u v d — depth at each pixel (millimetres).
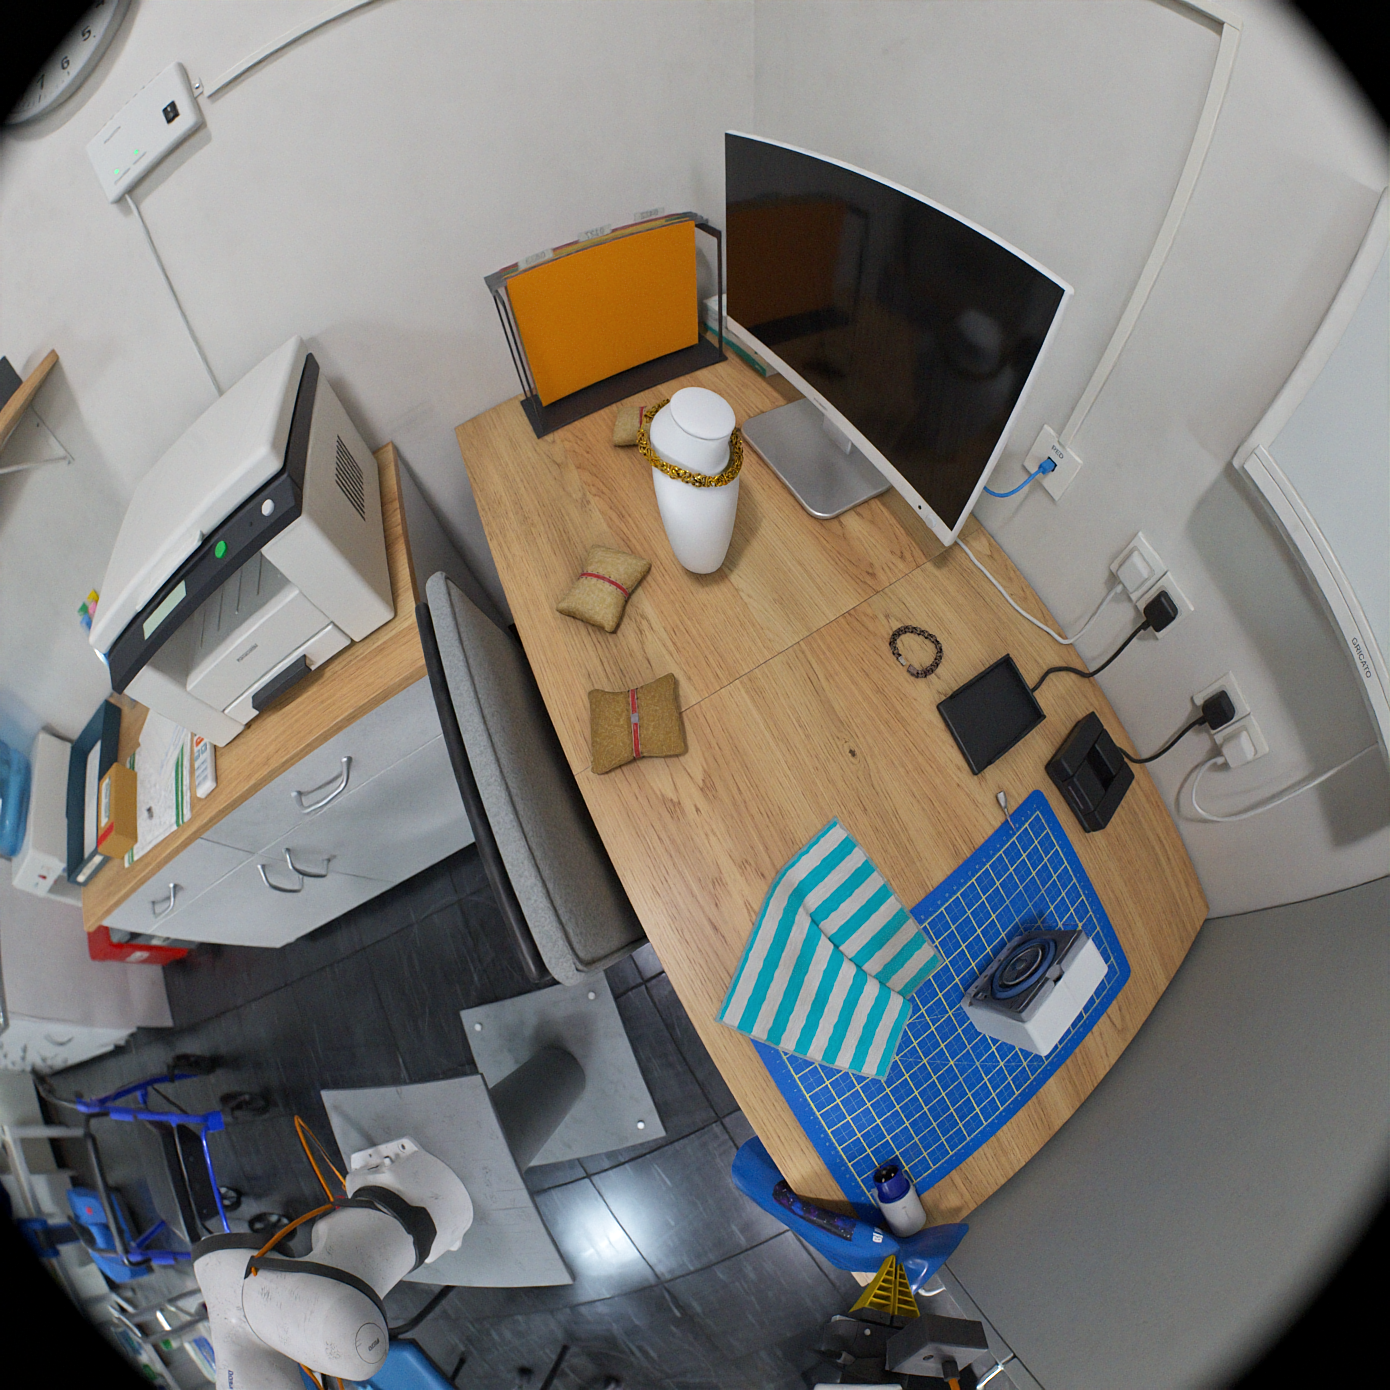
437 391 742
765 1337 584
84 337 194
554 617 625
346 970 1064
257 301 409
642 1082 959
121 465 375
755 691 571
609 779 537
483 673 458
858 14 283
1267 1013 177
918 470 520
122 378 296
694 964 454
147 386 344
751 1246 748
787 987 437
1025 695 537
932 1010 411
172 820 459
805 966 445
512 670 563
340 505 493
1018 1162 312
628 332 753
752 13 383
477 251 584
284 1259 124
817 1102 382
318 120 269
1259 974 226
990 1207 293
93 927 366
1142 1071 297
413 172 421
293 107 228
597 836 564
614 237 606
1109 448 403
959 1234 250
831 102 435
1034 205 316
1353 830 151
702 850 502
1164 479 347
